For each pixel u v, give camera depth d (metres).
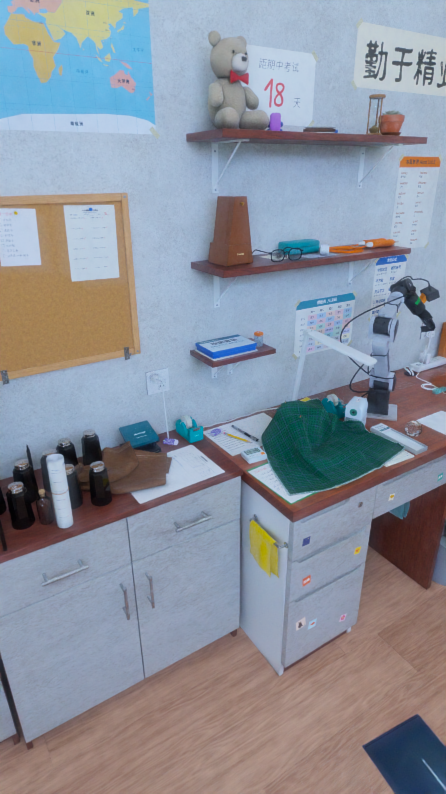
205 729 1.600
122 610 1.523
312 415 1.723
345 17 1.636
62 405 1.585
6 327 1.399
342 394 2.180
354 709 1.655
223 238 1.534
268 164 1.676
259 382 2.005
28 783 1.463
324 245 1.724
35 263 1.380
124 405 1.707
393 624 1.964
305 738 1.572
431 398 2.134
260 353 1.743
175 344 1.730
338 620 1.804
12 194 1.302
